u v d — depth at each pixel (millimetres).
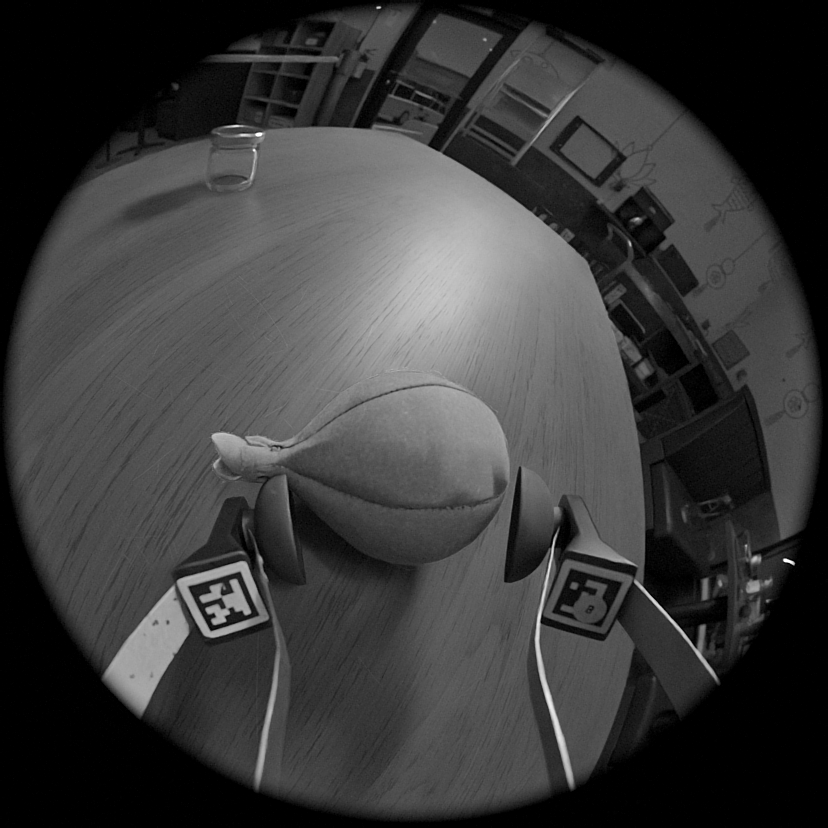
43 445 56
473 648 111
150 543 75
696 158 934
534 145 1640
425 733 79
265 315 146
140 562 69
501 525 153
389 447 72
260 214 184
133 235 120
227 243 156
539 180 1867
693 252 1576
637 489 252
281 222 190
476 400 91
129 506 76
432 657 102
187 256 137
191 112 1180
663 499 1027
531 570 73
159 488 86
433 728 82
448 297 233
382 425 75
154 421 95
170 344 112
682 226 1482
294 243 184
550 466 195
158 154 167
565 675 119
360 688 84
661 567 1256
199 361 117
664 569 1264
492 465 80
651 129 1003
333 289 178
